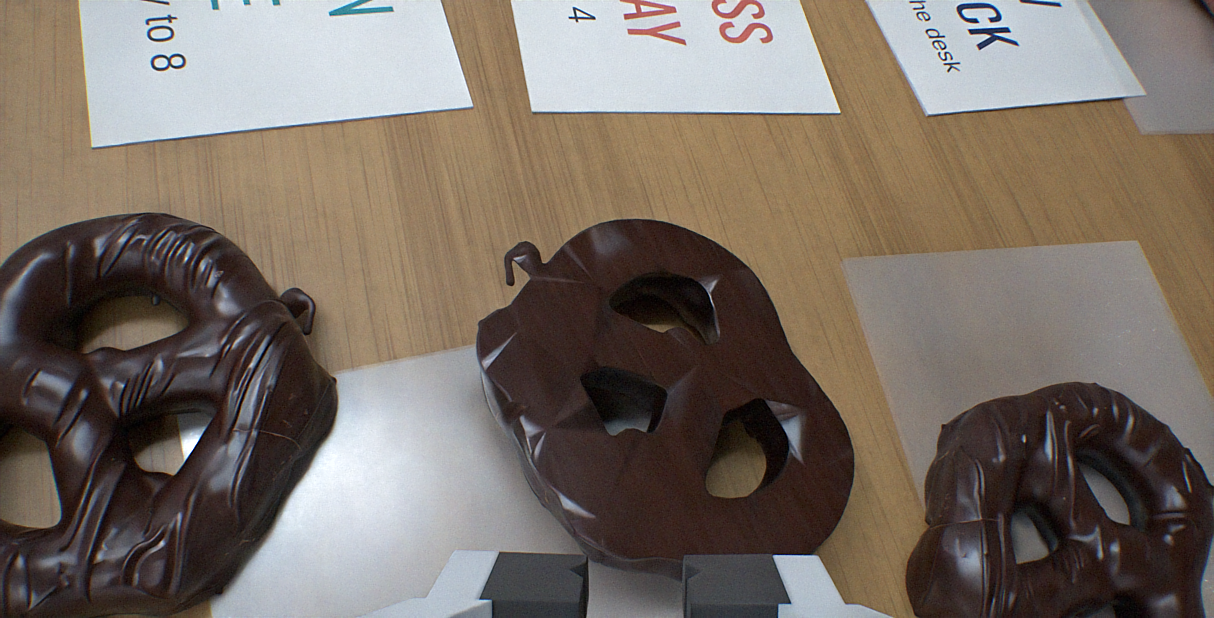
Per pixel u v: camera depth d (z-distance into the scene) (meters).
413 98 0.272
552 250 0.261
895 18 0.337
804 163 0.297
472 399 0.236
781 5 0.326
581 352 0.224
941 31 0.340
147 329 0.225
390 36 0.280
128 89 0.252
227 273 0.214
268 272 0.239
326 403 0.216
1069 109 0.339
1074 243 0.309
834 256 0.283
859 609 0.088
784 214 0.286
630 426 0.243
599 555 0.206
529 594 0.092
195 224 0.221
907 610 0.238
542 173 0.272
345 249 0.247
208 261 0.214
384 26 0.282
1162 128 0.348
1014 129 0.327
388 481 0.222
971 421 0.251
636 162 0.282
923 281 0.287
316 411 0.211
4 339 0.200
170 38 0.262
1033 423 0.248
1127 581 0.237
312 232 0.247
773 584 0.095
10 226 0.228
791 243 0.282
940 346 0.277
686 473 0.217
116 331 0.223
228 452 0.197
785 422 0.232
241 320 0.208
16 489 0.202
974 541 0.228
